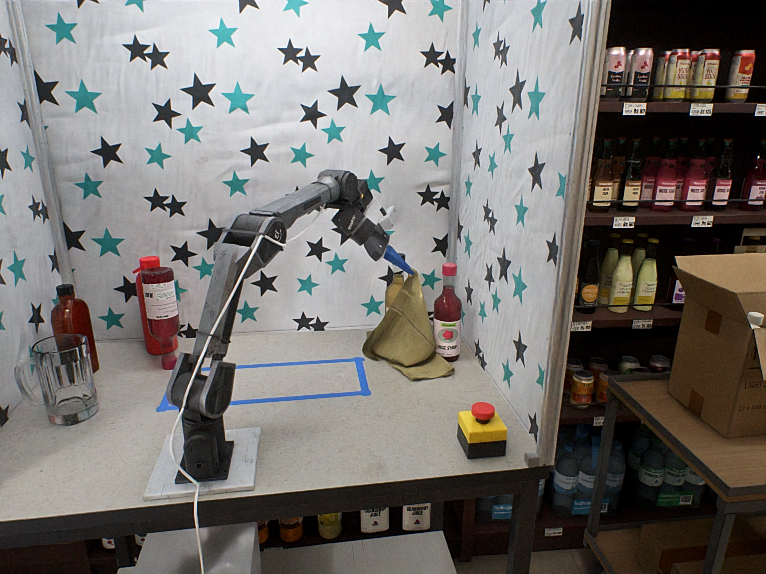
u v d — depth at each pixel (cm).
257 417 104.5
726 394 129.9
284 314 141.7
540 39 87.6
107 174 124.0
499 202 109.2
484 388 115.9
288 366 125.0
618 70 141.3
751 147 187.2
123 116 120.7
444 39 126.3
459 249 139.1
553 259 86.6
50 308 122.0
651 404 145.7
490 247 115.7
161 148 124.0
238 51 120.2
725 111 143.5
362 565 155.1
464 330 137.9
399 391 114.4
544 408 87.8
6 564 167.8
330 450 94.7
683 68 143.2
